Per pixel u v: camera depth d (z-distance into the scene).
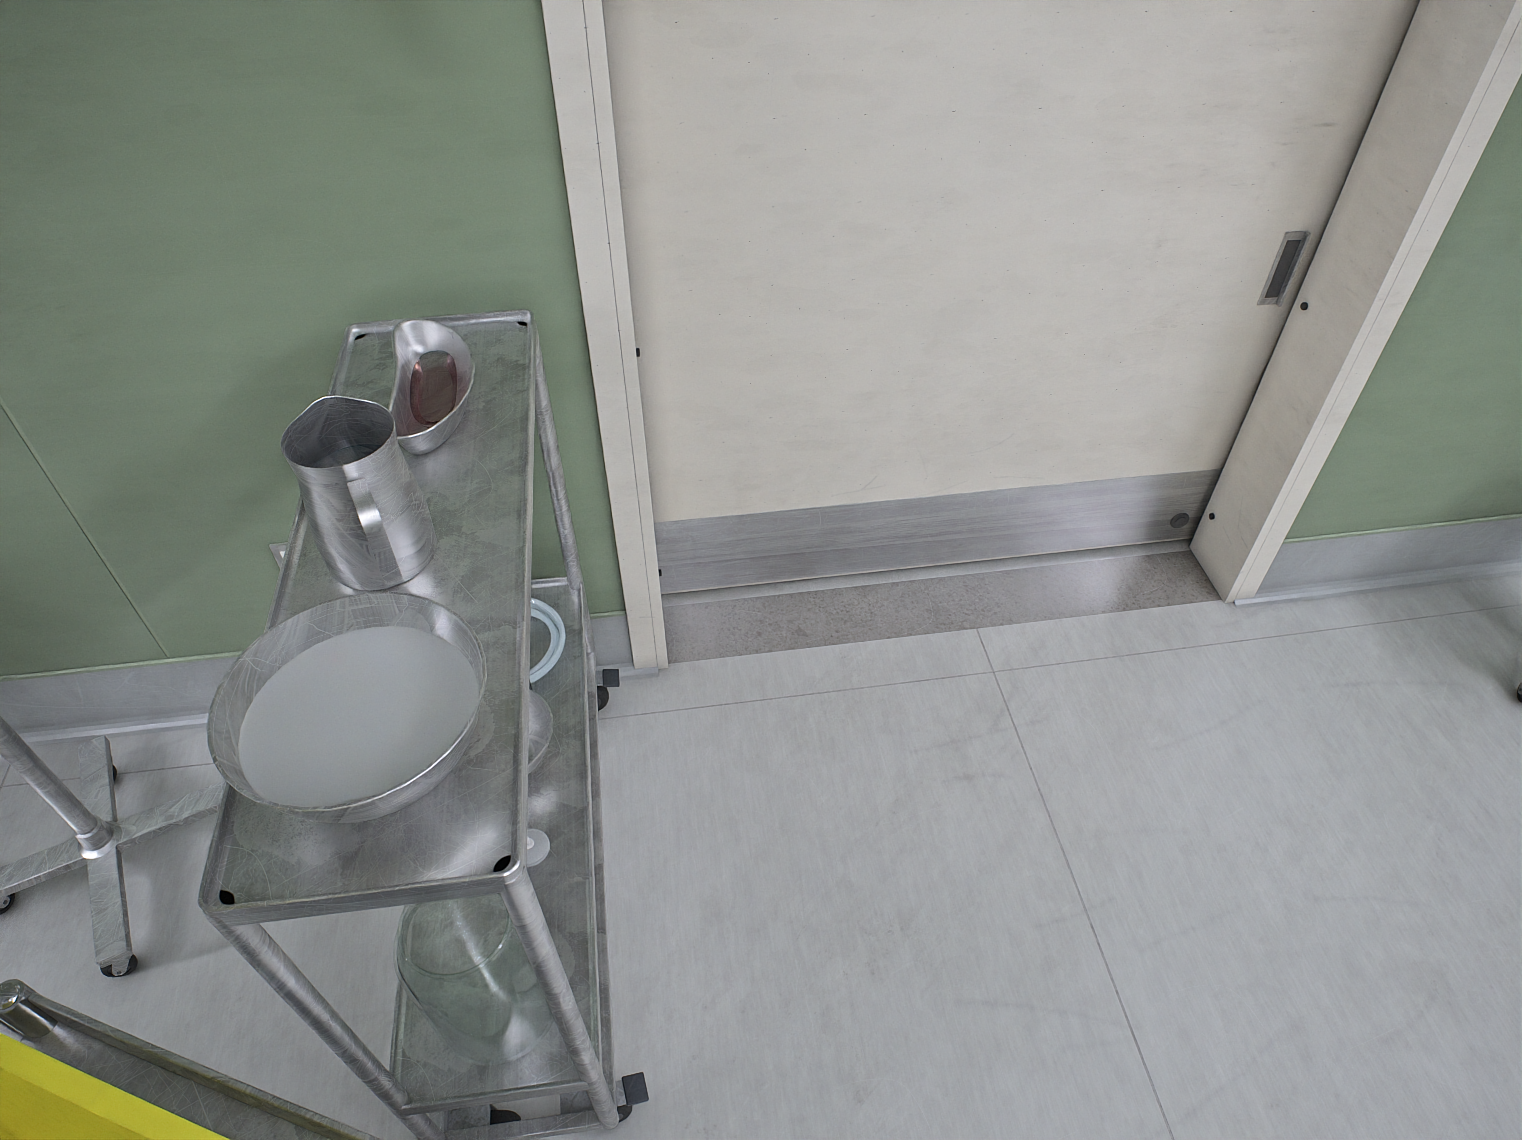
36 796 1.665
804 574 2.034
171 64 1.031
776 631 1.962
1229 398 1.871
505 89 1.110
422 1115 1.116
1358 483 1.845
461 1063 1.107
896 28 1.294
